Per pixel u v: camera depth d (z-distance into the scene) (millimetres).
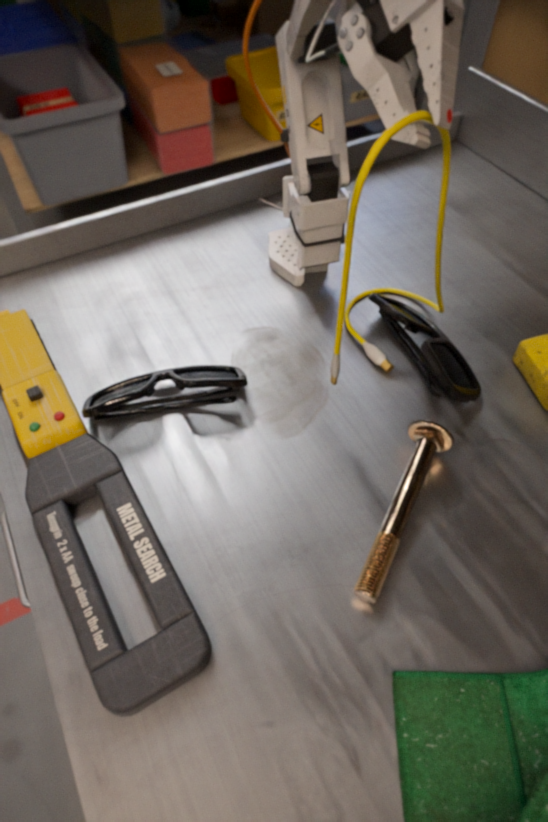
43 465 468
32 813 1030
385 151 803
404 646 398
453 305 622
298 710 373
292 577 430
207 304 624
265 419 524
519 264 667
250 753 358
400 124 325
